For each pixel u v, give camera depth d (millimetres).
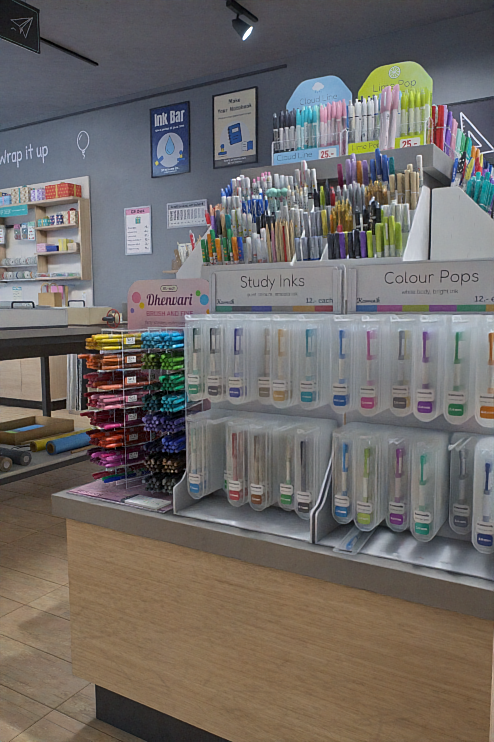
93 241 6312
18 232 6672
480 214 1340
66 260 6490
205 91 5460
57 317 3018
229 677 1270
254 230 1518
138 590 1379
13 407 6244
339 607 1125
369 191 1359
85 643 1485
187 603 1309
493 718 1035
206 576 1276
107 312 3288
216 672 1287
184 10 4232
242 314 1355
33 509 3101
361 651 1111
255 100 5204
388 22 4432
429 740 1061
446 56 4409
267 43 4775
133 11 4242
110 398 1450
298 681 1186
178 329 1532
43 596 2170
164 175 5761
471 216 1349
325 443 1266
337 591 1124
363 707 1120
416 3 4154
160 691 1374
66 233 6452
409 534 1185
